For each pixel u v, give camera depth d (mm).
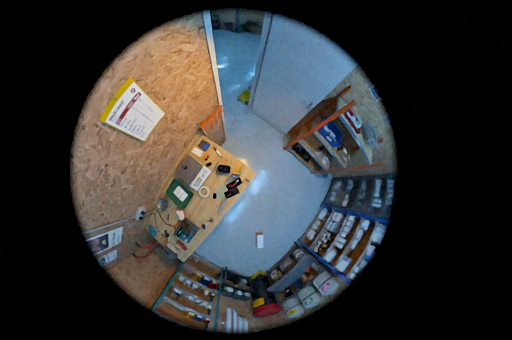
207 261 1619
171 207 951
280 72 817
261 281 1380
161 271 910
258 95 1457
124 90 169
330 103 746
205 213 949
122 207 477
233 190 959
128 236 627
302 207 1822
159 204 928
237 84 2104
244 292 1108
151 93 308
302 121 1433
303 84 766
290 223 1791
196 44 239
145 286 444
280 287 985
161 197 960
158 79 279
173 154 838
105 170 266
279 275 1332
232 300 956
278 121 1728
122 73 108
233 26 2580
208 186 975
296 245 1609
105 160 250
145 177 638
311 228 1664
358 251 466
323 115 1007
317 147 1288
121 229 497
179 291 642
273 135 1961
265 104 1557
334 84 465
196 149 1007
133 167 475
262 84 1183
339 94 558
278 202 1837
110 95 127
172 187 968
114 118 204
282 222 1796
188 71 375
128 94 199
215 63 443
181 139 810
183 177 920
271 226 1791
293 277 1007
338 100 575
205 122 859
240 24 2143
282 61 651
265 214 1816
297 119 1348
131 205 583
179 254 891
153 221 929
